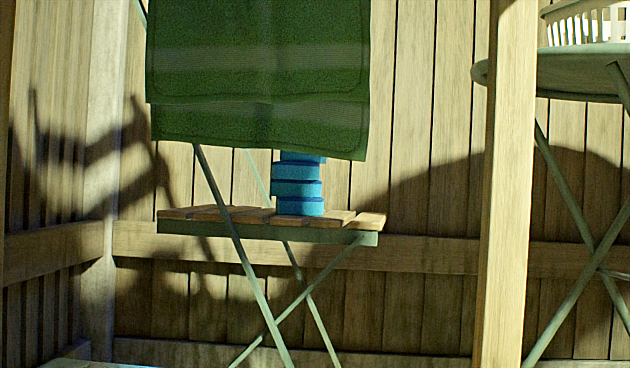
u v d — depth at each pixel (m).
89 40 1.669
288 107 1.033
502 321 0.880
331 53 1.007
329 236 1.151
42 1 1.376
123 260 1.754
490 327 0.881
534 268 1.671
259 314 1.747
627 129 1.695
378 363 1.712
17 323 1.351
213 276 1.748
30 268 1.289
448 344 1.726
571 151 1.707
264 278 1.746
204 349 1.730
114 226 1.713
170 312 1.753
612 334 1.701
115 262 1.749
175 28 1.015
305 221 1.195
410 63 1.719
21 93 1.320
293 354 1.721
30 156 1.368
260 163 1.741
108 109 1.699
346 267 1.690
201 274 1.746
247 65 1.002
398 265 1.685
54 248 1.399
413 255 1.683
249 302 1.745
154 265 1.749
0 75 0.931
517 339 0.880
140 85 1.749
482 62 1.213
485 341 0.881
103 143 1.700
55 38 1.450
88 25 1.645
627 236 1.699
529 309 1.717
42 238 1.339
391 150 1.730
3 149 0.953
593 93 1.532
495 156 0.878
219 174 1.745
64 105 1.534
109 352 1.724
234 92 1.004
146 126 1.752
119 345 1.740
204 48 1.011
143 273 1.757
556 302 1.711
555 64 1.201
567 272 1.667
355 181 1.726
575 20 1.143
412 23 1.718
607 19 1.698
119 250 1.713
